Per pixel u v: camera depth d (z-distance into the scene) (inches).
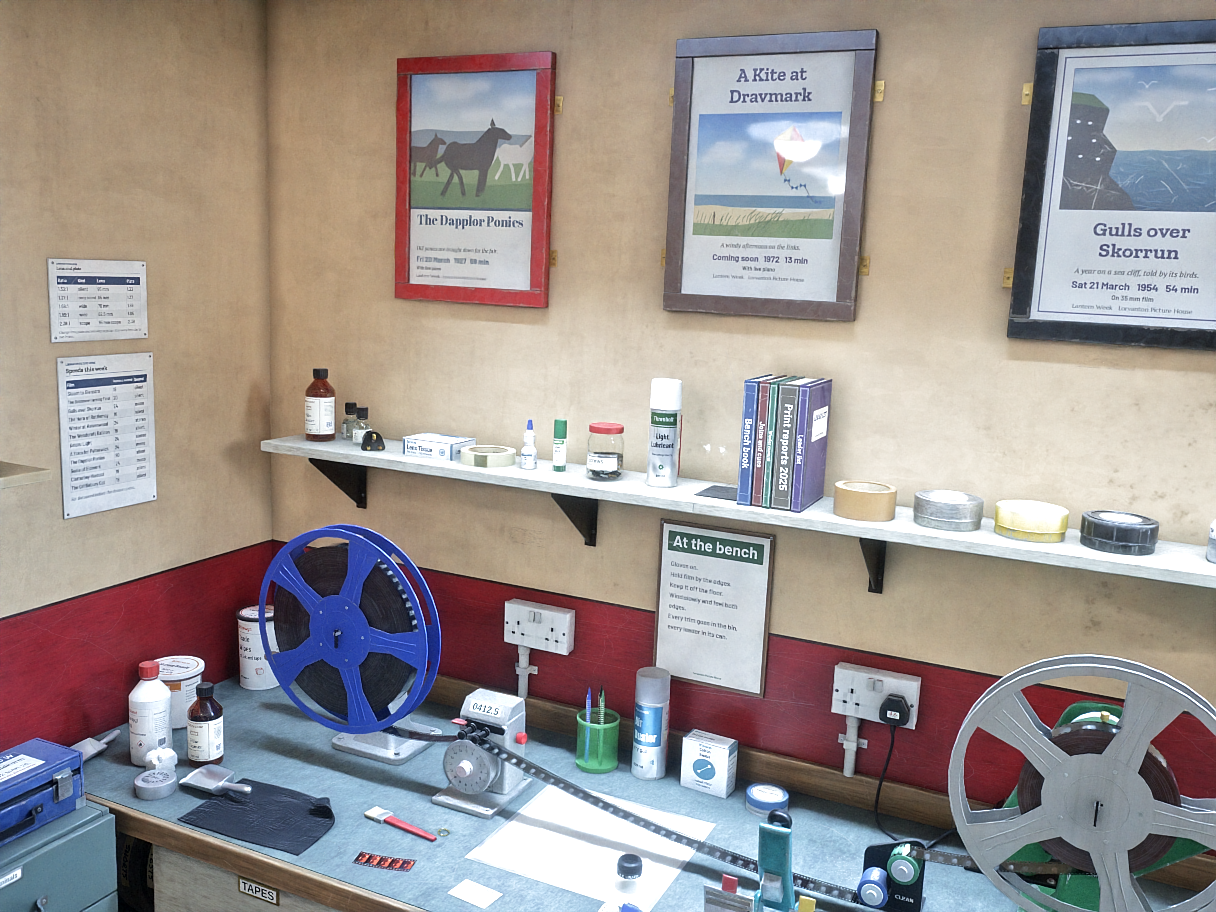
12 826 64.12
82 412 77.50
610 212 78.70
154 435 83.61
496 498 86.26
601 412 81.22
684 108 74.36
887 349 71.55
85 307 76.75
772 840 56.94
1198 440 64.48
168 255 83.06
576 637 84.83
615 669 83.72
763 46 71.47
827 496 74.65
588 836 70.57
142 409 82.29
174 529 86.66
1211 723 52.98
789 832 56.46
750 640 78.20
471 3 81.23
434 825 71.04
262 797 73.58
